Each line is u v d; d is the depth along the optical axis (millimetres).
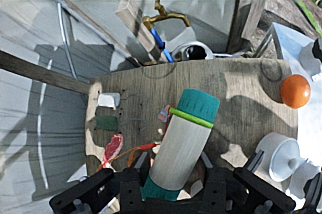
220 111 222
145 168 96
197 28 1097
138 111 287
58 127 374
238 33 555
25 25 206
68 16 416
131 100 301
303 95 99
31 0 169
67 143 406
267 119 179
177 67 273
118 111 310
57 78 244
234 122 207
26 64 142
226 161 196
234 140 200
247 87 208
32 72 164
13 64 103
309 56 179
